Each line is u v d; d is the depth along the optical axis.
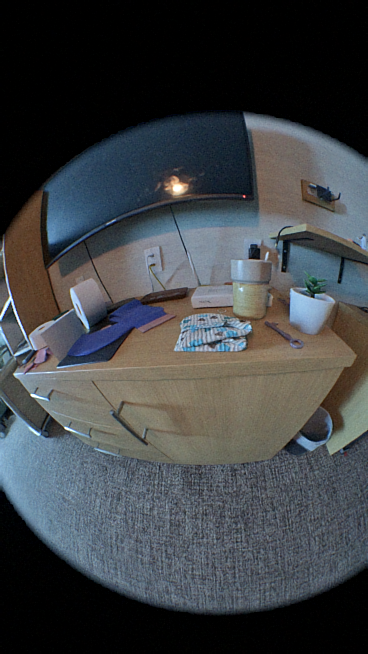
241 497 0.557
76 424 0.404
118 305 0.433
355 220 0.281
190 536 0.376
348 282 0.530
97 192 0.138
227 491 0.589
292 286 0.585
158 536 0.349
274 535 0.354
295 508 0.456
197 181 0.209
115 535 0.273
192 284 0.579
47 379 0.206
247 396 0.257
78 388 0.239
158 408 0.277
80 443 0.704
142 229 0.388
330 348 0.208
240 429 0.351
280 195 0.301
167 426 0.332
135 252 0.451
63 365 0.200
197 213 0.374
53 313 0.474
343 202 0.233
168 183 0.201
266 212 0.368
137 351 0.222
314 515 0.389
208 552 0.301
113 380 0.208
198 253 0.492
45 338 0.168
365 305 0.602
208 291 0.360
